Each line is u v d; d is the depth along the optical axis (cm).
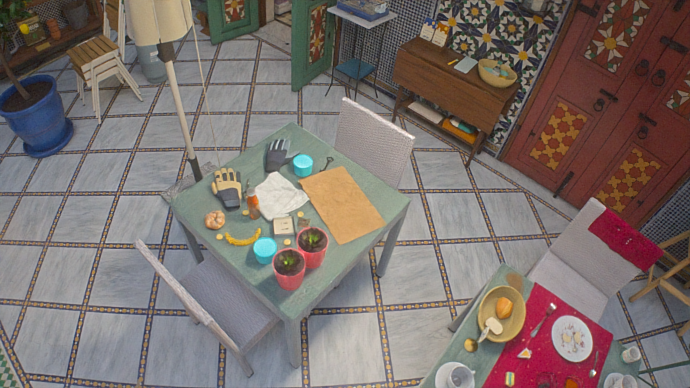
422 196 279.8
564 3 209.3
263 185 168.9
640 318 226.2
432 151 313.3
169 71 177.5
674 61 181.5
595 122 240.4
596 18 200.6
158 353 185.5
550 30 226.0
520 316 138.5
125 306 199.5
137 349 184.7
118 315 195.1
